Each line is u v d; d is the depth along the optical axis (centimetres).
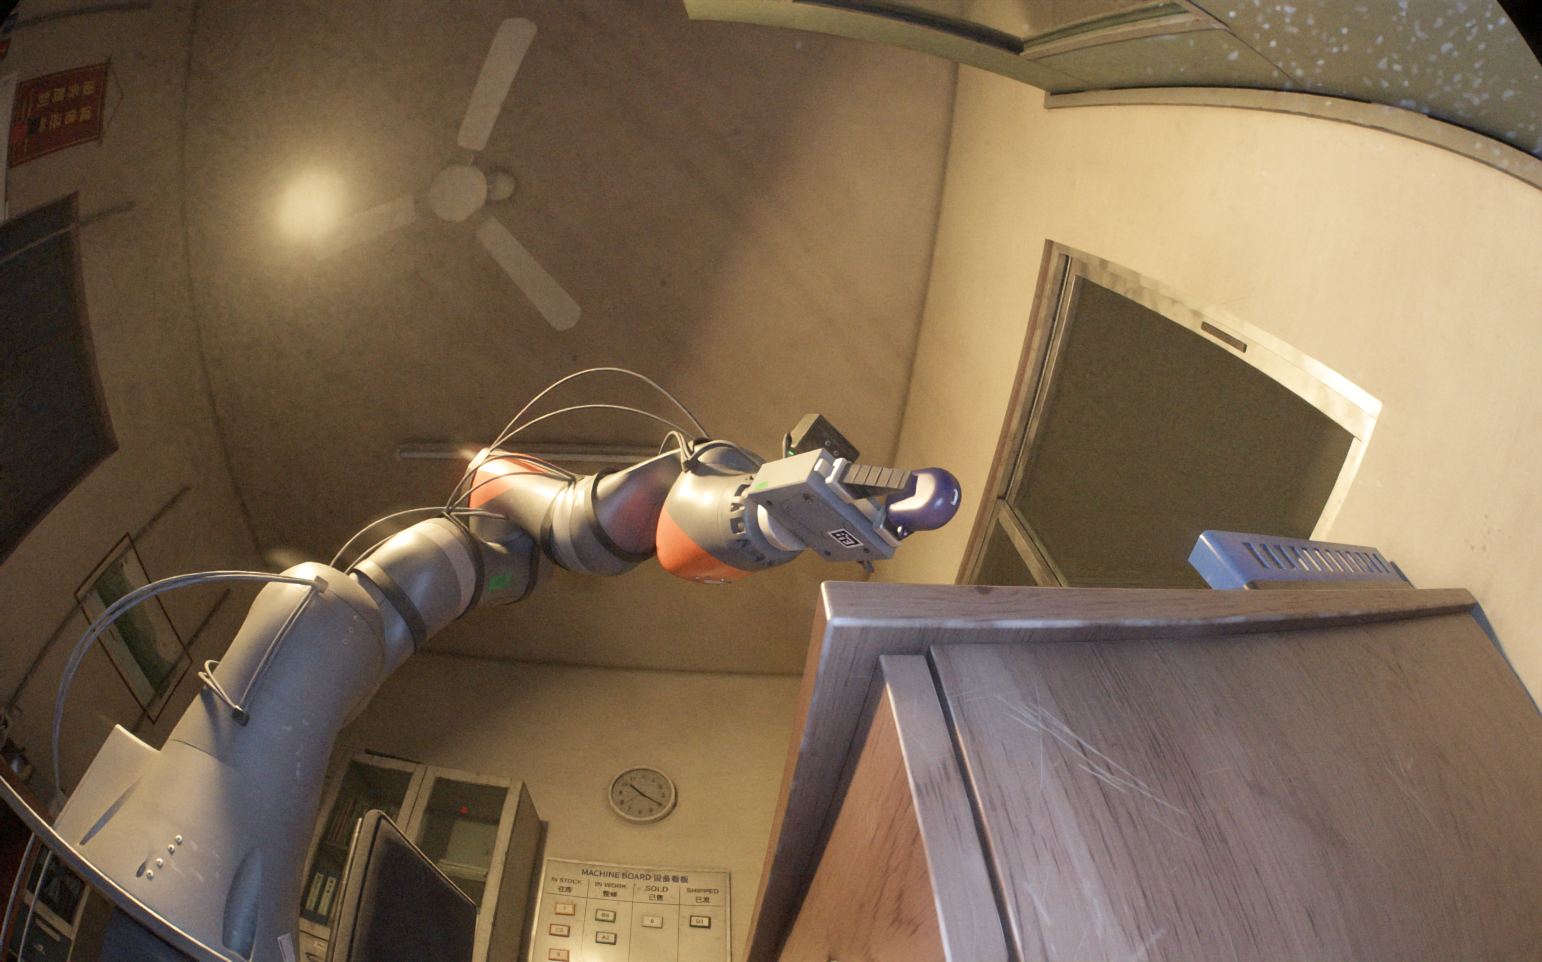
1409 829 12.2
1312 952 9.7
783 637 309.8
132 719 153.2
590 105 166.2
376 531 263.2
